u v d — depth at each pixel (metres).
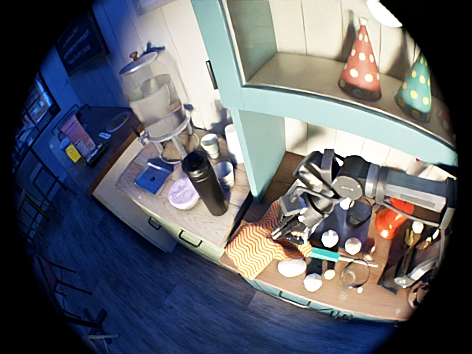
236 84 0.333
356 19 0.300
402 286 0.360
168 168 0.901
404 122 0.218
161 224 1.214
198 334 1.125
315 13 0.349
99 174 0.858
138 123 1.022
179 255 1.545
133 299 1.346
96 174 0.853
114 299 1.352
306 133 0.697
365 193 0.285
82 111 1.566
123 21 0.625
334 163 0.375
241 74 0.324
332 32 0.370
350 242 0.514
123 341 1.085
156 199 0.810
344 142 0.630
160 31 0.629
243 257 0.523
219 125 0.954
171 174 0.856
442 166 0.196
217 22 0.244
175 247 1.594
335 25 0.348
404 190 0.226
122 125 1.066
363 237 0.542
